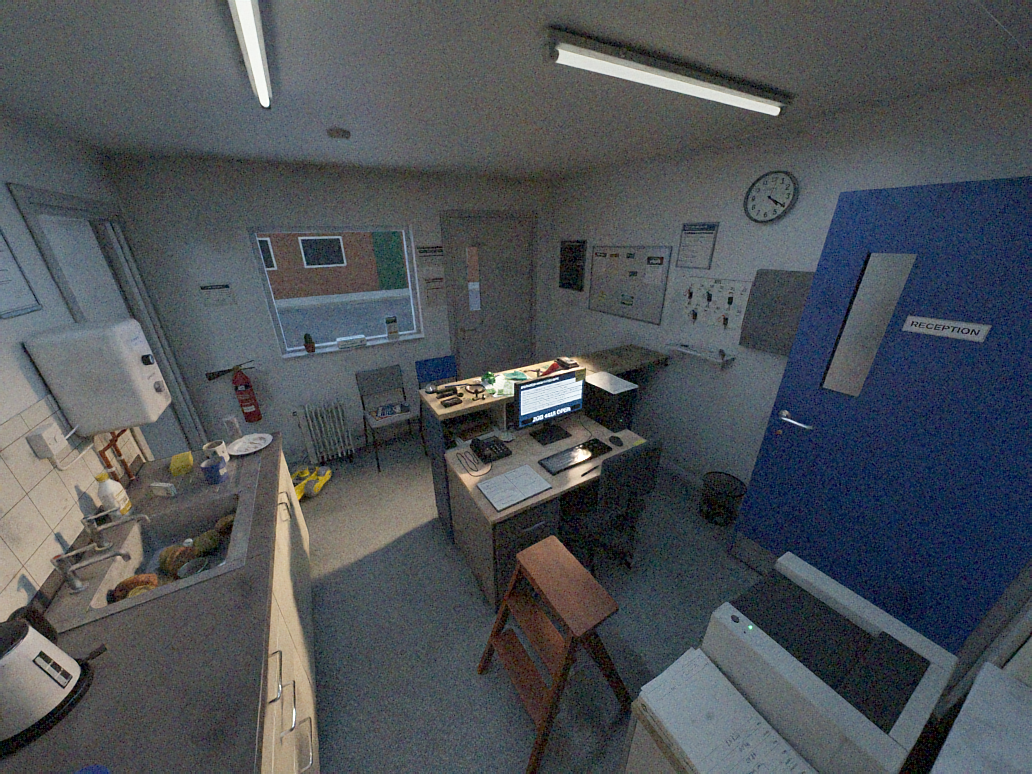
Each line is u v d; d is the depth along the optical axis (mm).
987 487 1259
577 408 2215
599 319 3341
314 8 817
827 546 1733
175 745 741
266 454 1750
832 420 1610
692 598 1949
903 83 1326
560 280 3711
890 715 690
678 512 2548
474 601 1963
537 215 3513
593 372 2434
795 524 1839
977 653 1399
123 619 994
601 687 1576
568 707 1512
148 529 1369
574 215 3347
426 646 1752
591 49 968
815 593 953
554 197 3542
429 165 2648
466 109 1497
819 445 1674
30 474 1093
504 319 3751
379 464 3038
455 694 1565
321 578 2117
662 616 1862
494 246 3421
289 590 1412
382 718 1492
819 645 842
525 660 1484
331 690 1589
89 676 847
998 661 730
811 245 1852
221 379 2706
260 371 2815
